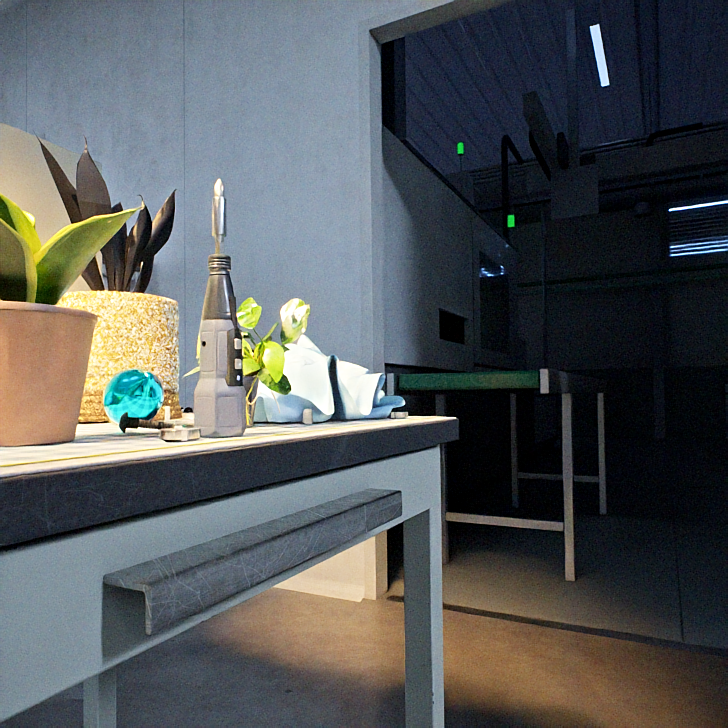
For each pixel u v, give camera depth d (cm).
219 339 41.4
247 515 39.3
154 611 27.7
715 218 943.7
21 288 36.3
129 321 67.2
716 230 943.4
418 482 66.7
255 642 183.5
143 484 30.0
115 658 29.7
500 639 183.6
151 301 69.0
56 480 25.8
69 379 38.0
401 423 61.5
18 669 25.3
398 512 53.2
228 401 41.3
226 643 183.0
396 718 139.4
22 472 24.7
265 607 213.9
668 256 973.3
